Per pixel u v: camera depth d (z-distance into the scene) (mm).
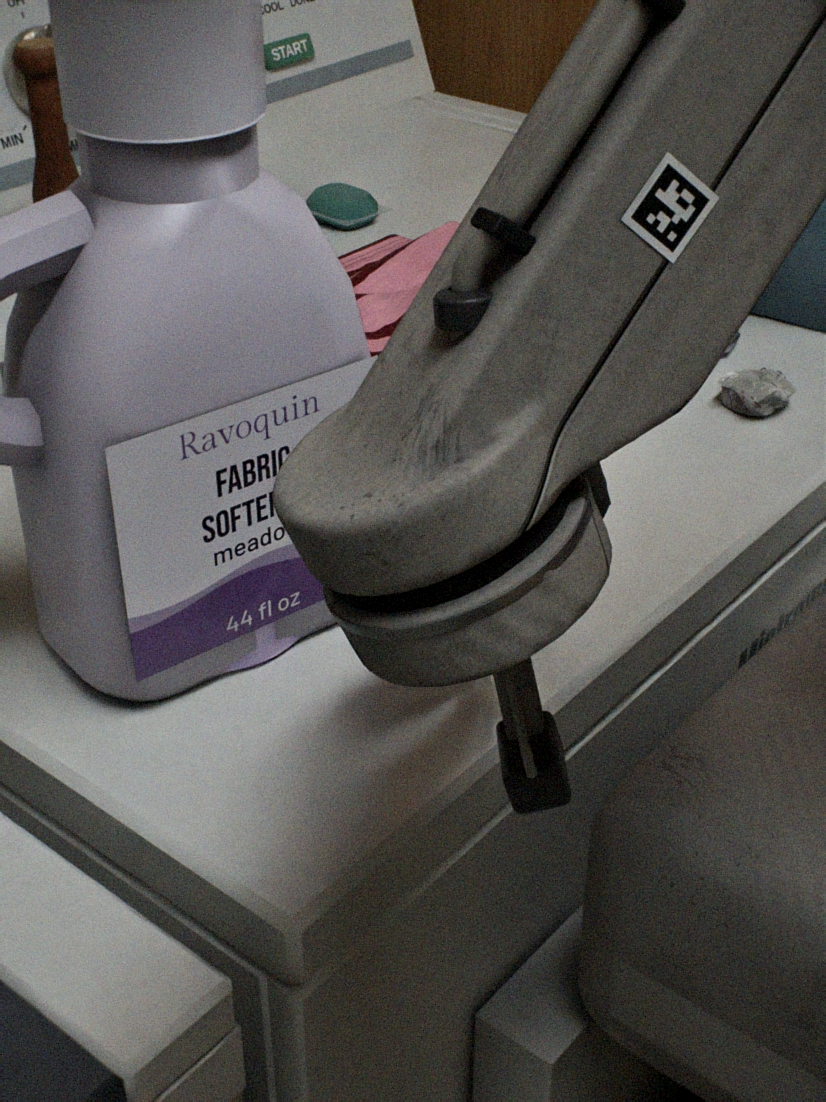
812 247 801
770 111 282
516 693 414
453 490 275
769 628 713
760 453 713
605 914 530
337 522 282
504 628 291
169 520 510
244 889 476
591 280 281
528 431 283
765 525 663
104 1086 405
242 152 478
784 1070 500
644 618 599
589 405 291
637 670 603
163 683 543
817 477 697
